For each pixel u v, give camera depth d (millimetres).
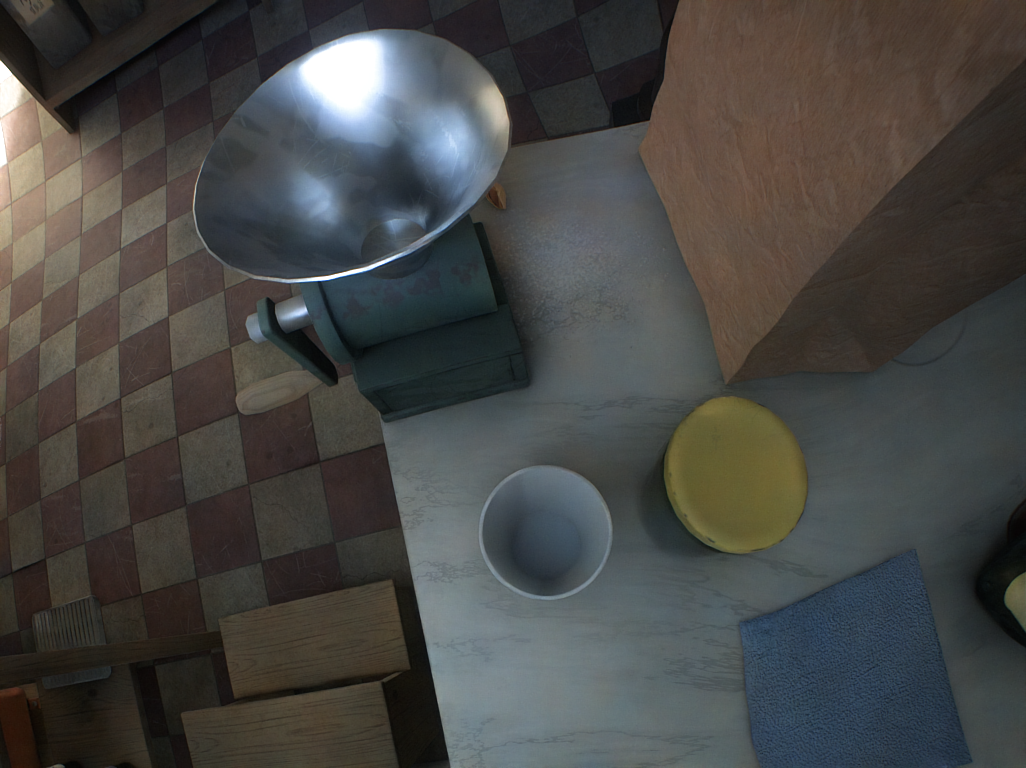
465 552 459
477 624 458
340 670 1154
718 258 343
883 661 372
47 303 1648
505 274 446
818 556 390
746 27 227
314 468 1396
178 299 1497
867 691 376
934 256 233
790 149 205
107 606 1559
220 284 1461
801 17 198
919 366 359
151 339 1518
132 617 1536
